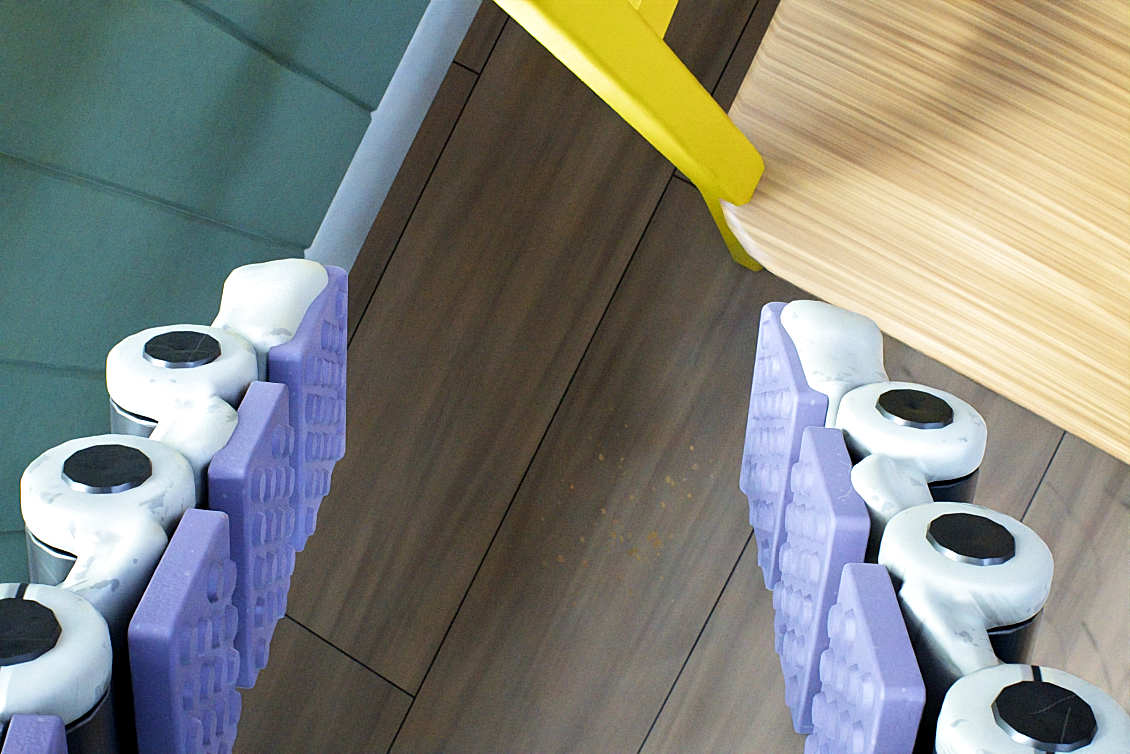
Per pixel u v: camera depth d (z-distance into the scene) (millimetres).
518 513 1245
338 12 1049
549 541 1238
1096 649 1135
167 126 917
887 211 739
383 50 1145
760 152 754
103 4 796
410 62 1197
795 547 146
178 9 865
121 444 132
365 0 1078
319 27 1035
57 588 112
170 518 125
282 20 984
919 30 738
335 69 1087
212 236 1039
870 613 119
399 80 1194
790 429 155
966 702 107
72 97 811
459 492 1256
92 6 787
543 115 1252
